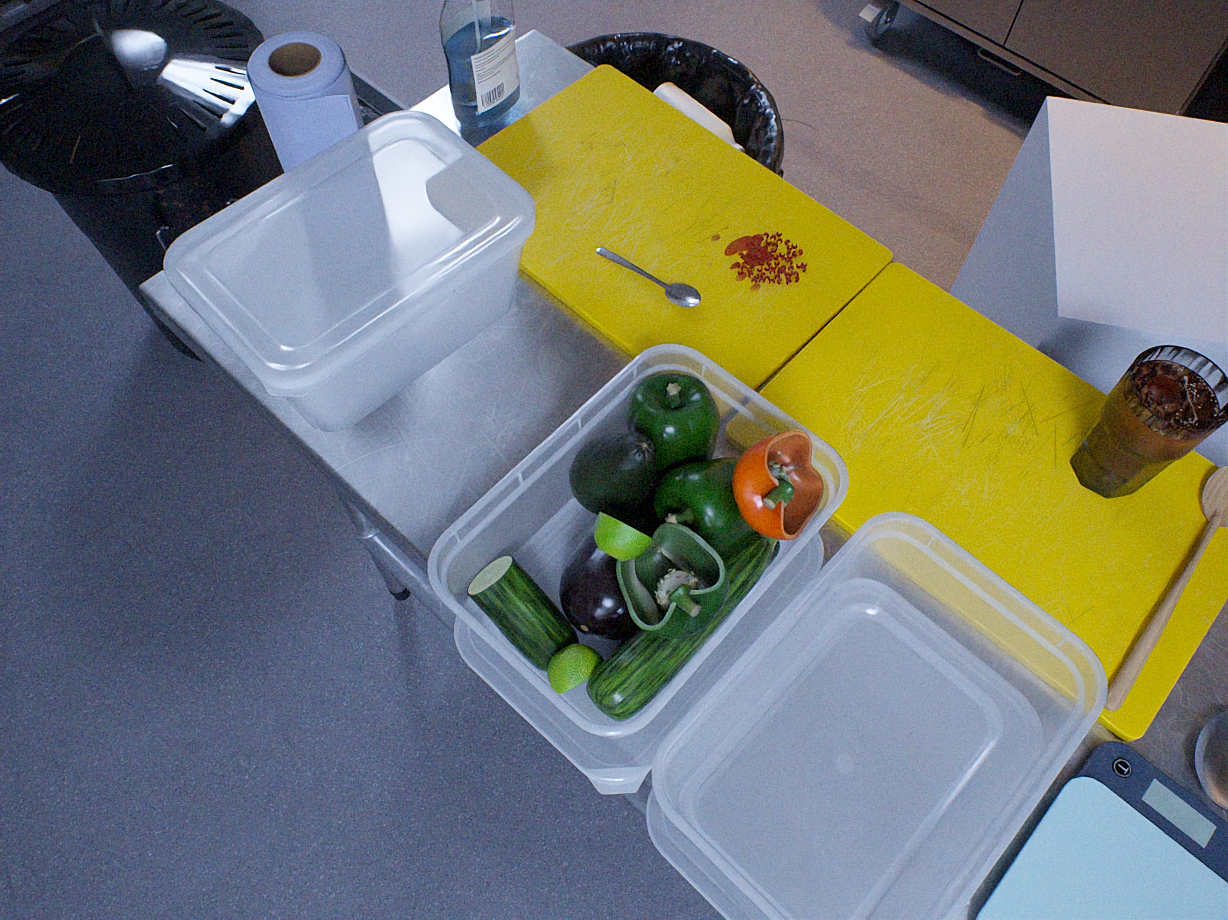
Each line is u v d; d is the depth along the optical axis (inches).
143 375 79.40
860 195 91.08
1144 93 84.36
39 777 63.38
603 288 38.93
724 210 41.18
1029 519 34.12
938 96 98.28
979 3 89.72
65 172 58.07
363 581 70.77
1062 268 42.72
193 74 61.43
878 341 37.88
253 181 66.55
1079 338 42.34
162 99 60.14
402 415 36.31
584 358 37.77
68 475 74.64
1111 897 27.72
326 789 63.44
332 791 63.38
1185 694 31.54
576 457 30.16
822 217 41.09
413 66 98.96
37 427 76.73
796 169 92.62
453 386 37.00
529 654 29.68
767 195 41.67
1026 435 35.86
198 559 71.37
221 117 60.53
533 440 35.88
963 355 37.63
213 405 78.07
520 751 64.93
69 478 74.51
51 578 70.38
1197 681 31.77
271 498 74.00
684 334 37.86
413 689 66.88
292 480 74.81
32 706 65.70
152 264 67.56
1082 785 29.29
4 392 78.32
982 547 33.54
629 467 28.53
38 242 86.34
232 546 71.94
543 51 46.81
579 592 28.91
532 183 41.75
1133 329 41.16
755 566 29.54
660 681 27.81
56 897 59.81
